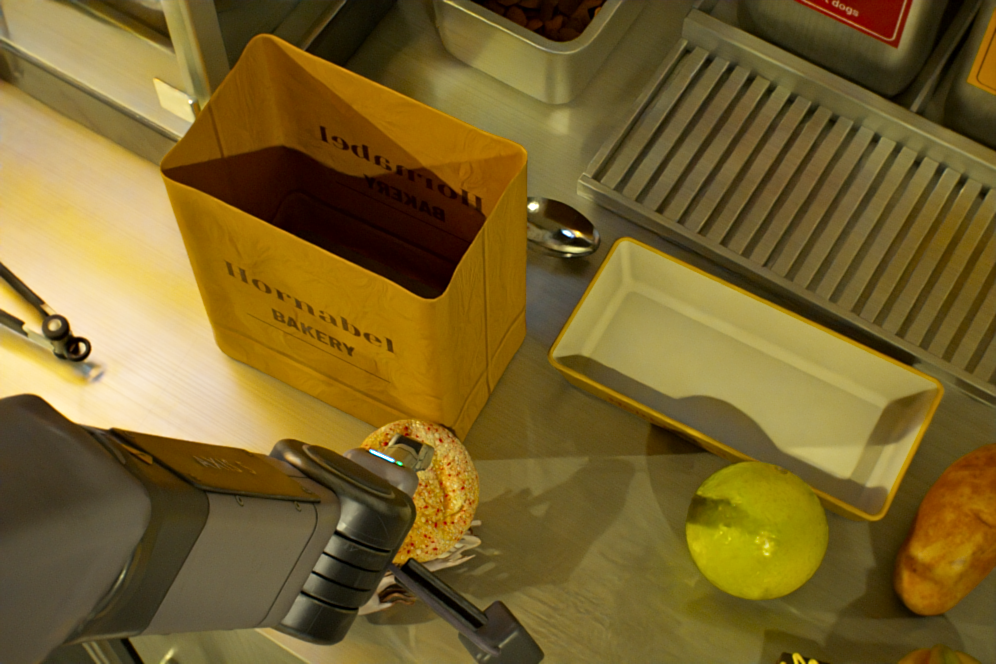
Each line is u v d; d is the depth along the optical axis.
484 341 0.937
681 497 0.974
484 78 1.110
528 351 1.018
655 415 0.961
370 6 1.104
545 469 0.982
